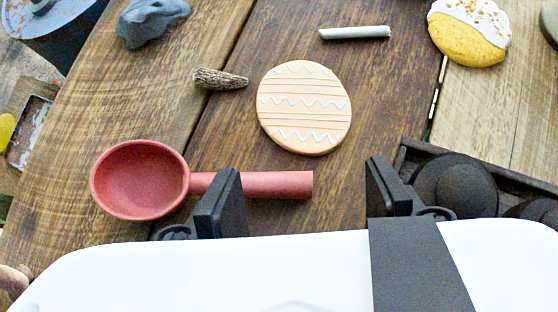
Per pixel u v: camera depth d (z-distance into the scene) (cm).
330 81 31.2
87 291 5.1
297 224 29.0
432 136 28.9
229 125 32.6
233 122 32.7
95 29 40.0
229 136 32.3
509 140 27.5
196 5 37.6
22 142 65.2
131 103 35.5
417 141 26.7
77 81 38.1
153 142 29.4
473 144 28.1
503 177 24.7
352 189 29.0
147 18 34.6
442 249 5.0
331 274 5.1
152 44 37.2
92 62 38.4
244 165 31.3
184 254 6.0
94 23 53.5
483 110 28.7
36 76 152.9
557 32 27.0
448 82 30.0
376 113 30.4
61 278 5.5
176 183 31.6
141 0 34.6
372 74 31.5
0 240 34.3
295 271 5.3
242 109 32.9
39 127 65.2
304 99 31.2
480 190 19.3
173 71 35.6
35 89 69.2
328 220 28.7
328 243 5.9
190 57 35.7
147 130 34.2
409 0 33.0
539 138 27.0
